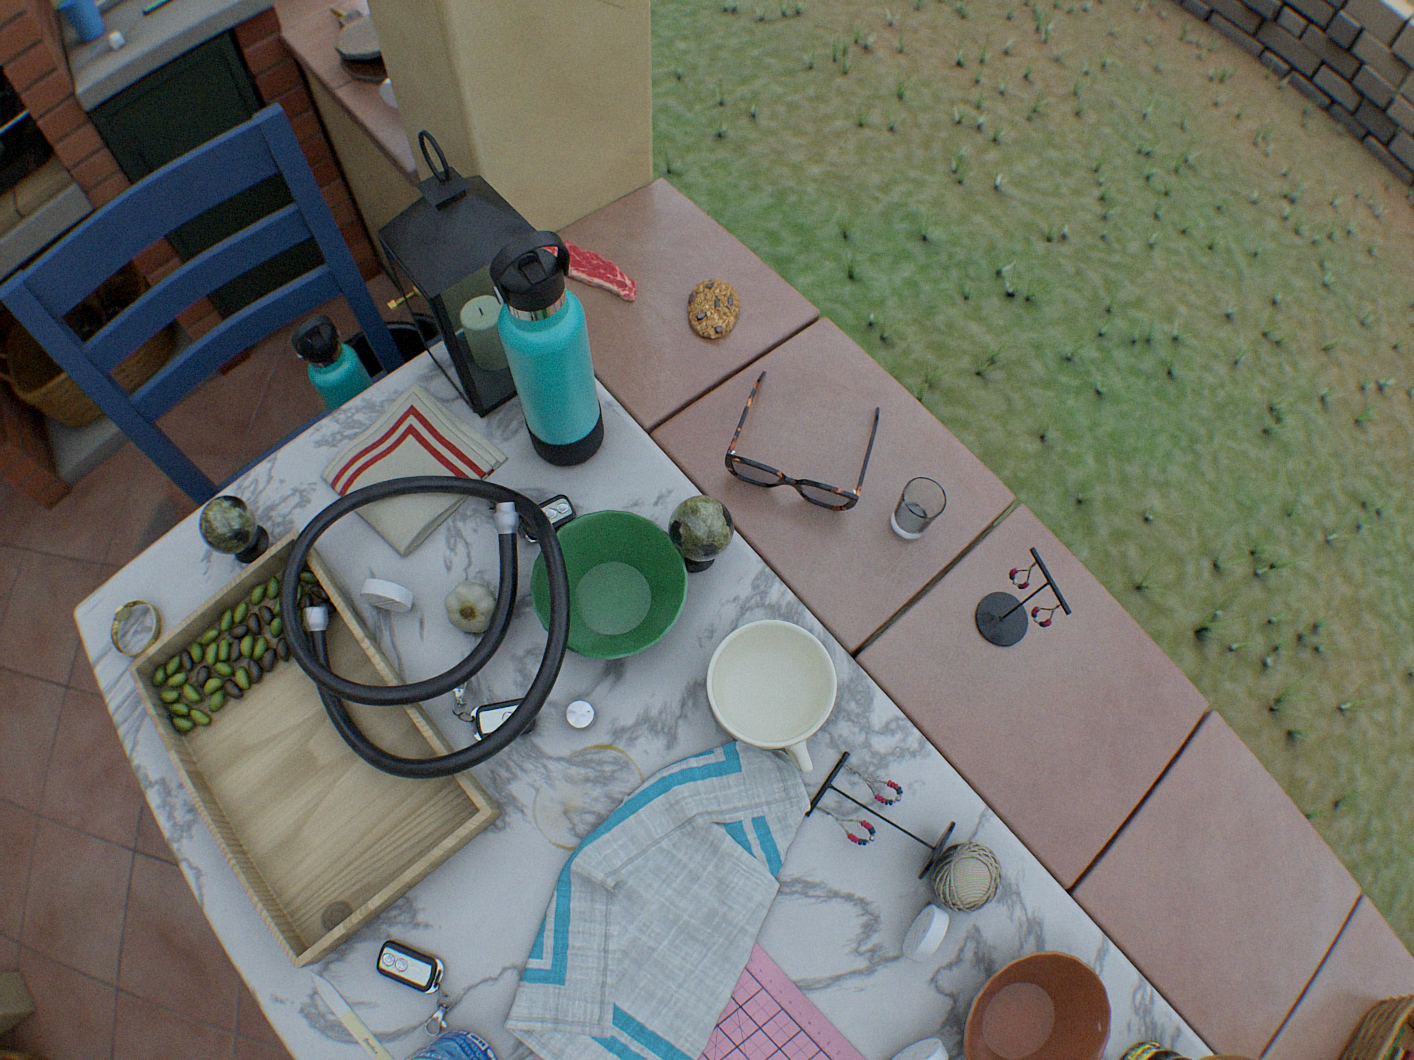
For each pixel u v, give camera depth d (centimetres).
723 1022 55.2
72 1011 103.0
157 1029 105.2
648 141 90.7
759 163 206.2
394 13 66.6
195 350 86.8
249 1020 109.3
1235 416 179.8
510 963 56.4
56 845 117.4
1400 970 57.3
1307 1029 55.4
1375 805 136.1
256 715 62.6
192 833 58.0
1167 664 72.4
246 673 63.2
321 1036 51.8
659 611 67.7
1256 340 192.8
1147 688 71.3
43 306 65.4
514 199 83.4
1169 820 65.5
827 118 217.8
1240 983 58.2
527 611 69.5
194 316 148.4
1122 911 61.7
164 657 62.7
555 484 75.1
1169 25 278.8
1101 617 74.3
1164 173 222.9
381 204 138.8
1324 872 62.8
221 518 63.3
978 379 177.8
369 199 146.6
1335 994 56.8
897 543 76.6
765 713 65.9
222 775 59.9
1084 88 241.1
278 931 52.1
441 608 69.1
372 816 59.9
